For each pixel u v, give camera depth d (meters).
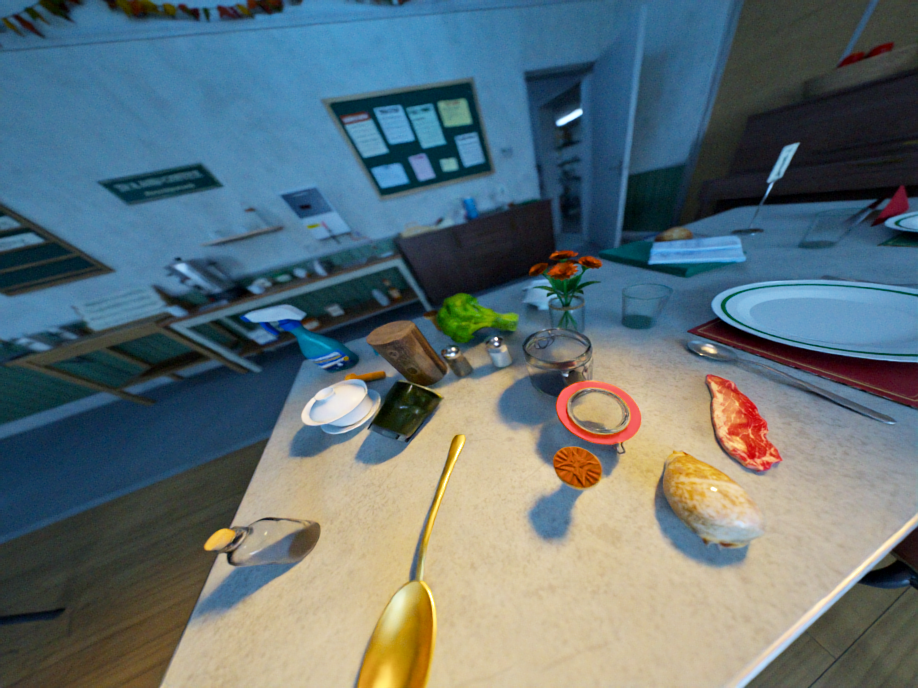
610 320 0.478
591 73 2.163
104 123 1.353
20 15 1.107
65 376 1.631
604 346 0.414
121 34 1.215
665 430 0.267
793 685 0.426
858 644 0.445
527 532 0.216
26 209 1.425
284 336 2.111
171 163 1.526
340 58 1.530
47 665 0.678
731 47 1.570
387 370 0.501
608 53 1.855
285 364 2.065
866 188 1.255
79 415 2.099
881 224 0.575
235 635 0.200
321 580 0.219
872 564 0.161
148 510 1.062
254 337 1.964
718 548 0.175
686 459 0.217
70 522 1.101
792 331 0.338
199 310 1.707
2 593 0.885
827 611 0.481
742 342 0.347
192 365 1.903
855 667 0.428
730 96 1.689
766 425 0.241
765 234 0.678
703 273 0.561
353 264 1.999
